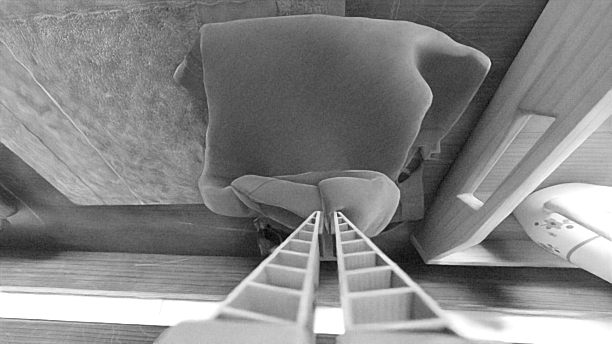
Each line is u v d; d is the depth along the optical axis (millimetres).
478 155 149
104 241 288
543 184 177
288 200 123
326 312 261
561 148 102
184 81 129
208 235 267
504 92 129
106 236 279
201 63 123
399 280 55
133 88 142
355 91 109
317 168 144
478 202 155
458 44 113
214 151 147
